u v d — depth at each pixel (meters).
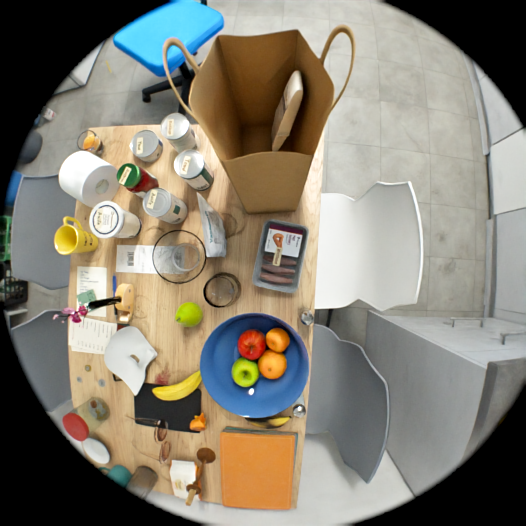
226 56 0.410
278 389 0.634
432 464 0.655
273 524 0.611
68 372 0.871
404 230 0.685
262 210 0.634
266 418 0.642
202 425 0.621
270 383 0.648
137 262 0.675
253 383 0.600
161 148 0.674
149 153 0.651
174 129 0.580
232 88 0.506
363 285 0.892
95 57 1.407
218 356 0.639
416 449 0.768
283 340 0.599
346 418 0.828
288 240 0.637
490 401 0.499
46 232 0.757
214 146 0.438
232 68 0.443
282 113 0.509
